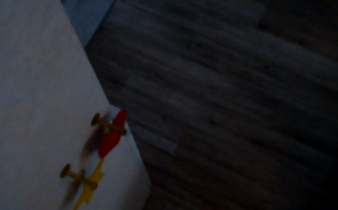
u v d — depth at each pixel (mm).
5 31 250
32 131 347
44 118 359
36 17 276
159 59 1825
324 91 1755
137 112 1728
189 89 1766
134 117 1719
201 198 1586
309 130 1687
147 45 1854
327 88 1760
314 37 1859
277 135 1681
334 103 1732
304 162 1635
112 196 845
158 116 1720
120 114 520
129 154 822
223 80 1781
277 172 1621
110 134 515
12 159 334
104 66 1815
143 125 1705
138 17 1913
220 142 1672
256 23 1892
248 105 1734
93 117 489
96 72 1804
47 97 347
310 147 1659
